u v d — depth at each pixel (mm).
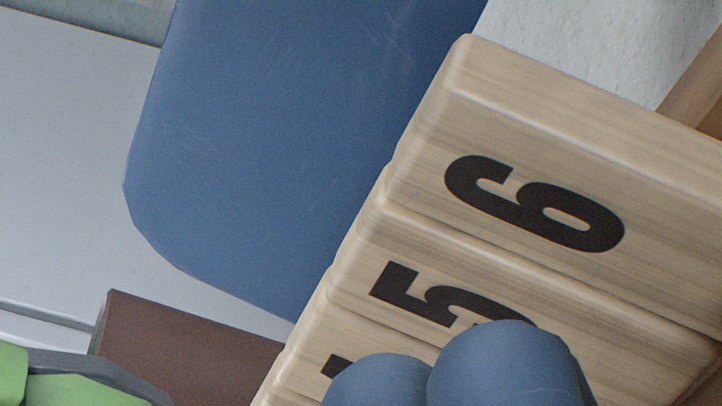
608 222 233
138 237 3204
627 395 267
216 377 506
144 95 3344
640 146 224
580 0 465
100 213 3214
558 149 225
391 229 253
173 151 1084
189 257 1160
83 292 3137
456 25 918
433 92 228
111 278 3158
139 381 109
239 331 525
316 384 298
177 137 1072
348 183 1049
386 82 971
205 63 1012
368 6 931
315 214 1082
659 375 260
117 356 503
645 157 224
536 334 169
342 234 1087
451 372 169
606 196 229
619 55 417
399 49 948
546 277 252
